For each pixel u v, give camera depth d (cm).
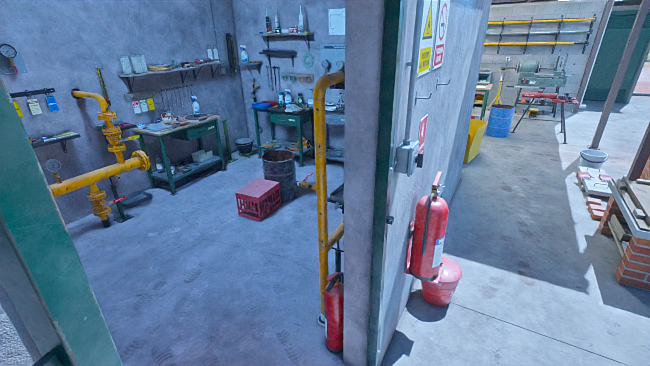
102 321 31.6
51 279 26.6
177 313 233.1
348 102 129.6
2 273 25.8
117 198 334.0
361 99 126.3
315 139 167.9
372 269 155.9
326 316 192.6
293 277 264.0
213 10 456.4
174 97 428.6
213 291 251.8
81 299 29.3
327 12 415.4
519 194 386.5
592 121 665.6
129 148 389.7
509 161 480.8
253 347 206.7
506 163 474.1
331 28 420.2
